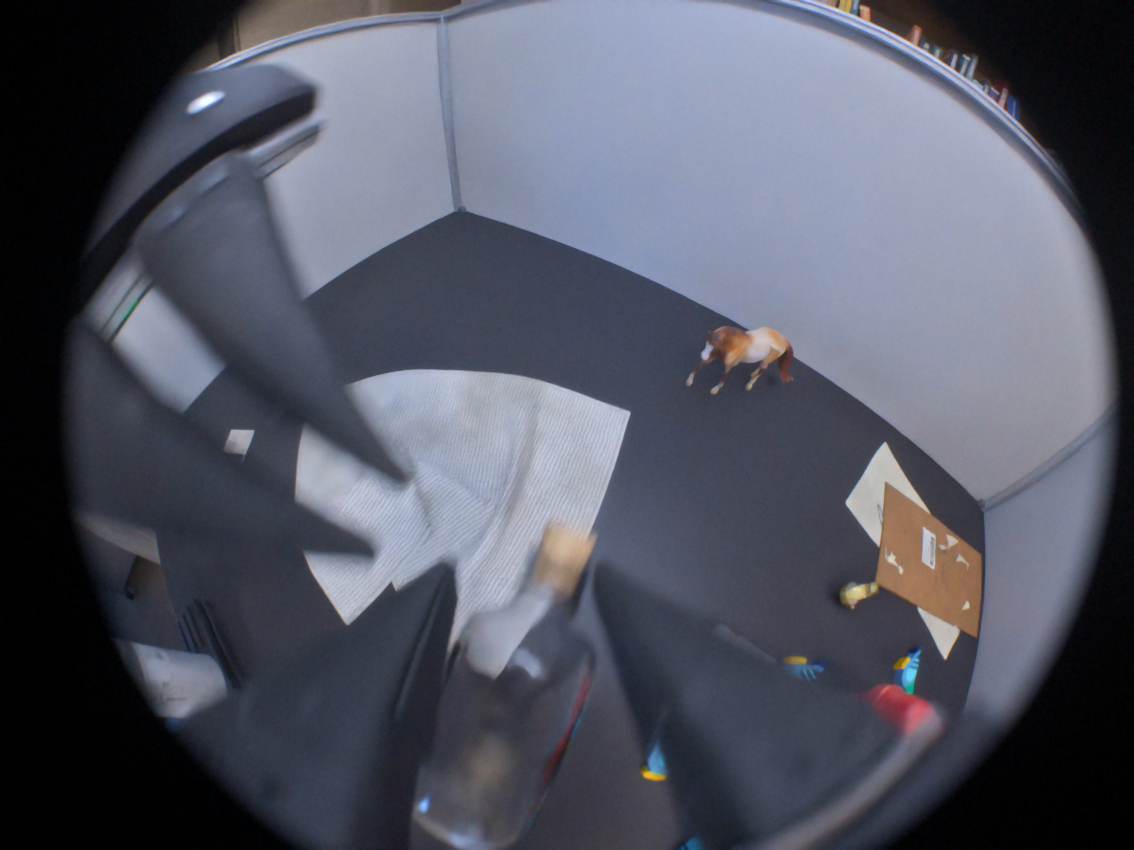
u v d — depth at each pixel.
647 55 0.354
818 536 0.400
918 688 0.228
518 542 0.375
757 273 0.555
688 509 0.419
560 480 0.427
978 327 0.298
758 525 0.410
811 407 0.544
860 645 0.297
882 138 0.251
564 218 0.727
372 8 0.656
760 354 0.454
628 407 0.507
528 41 0.406
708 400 0.529
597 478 0.433
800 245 0.464
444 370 0.515
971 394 0.363
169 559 0.224
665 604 0.064
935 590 0.325
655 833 0.162
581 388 0.520
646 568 0.371
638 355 0.572
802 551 0.387
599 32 0.347
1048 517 0.194
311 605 0.283
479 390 0.498
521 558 0.364
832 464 0.475
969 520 0.405
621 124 0.484
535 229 0.803
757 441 0.490
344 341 0.543
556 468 0.436
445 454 0.431
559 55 0.414
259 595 0.265
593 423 0.482
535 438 0.456
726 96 0.352
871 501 0.435
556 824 0.170
